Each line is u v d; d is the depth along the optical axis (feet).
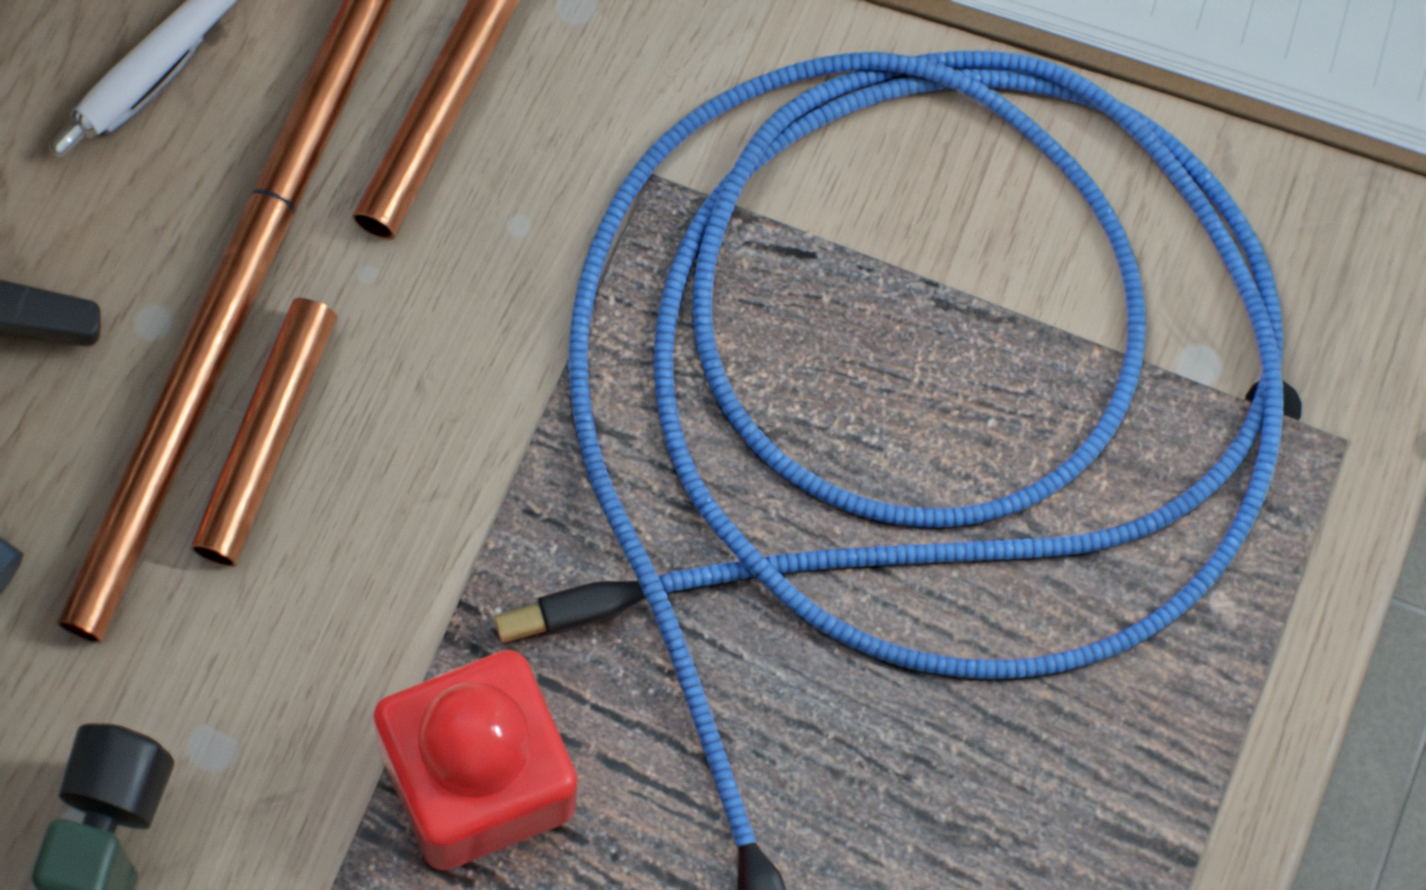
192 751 3.201
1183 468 3.352
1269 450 3.331
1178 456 3.357
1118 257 3.419
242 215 3.364
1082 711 3.257
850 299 3.399
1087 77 3.509
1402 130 3.492
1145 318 3.414
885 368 3.375
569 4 3.508
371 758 3.209
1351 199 3.475
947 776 3.227
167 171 3.417
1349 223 3.464
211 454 3.310
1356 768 6.262
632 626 3.265
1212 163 3.481
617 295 3.388
